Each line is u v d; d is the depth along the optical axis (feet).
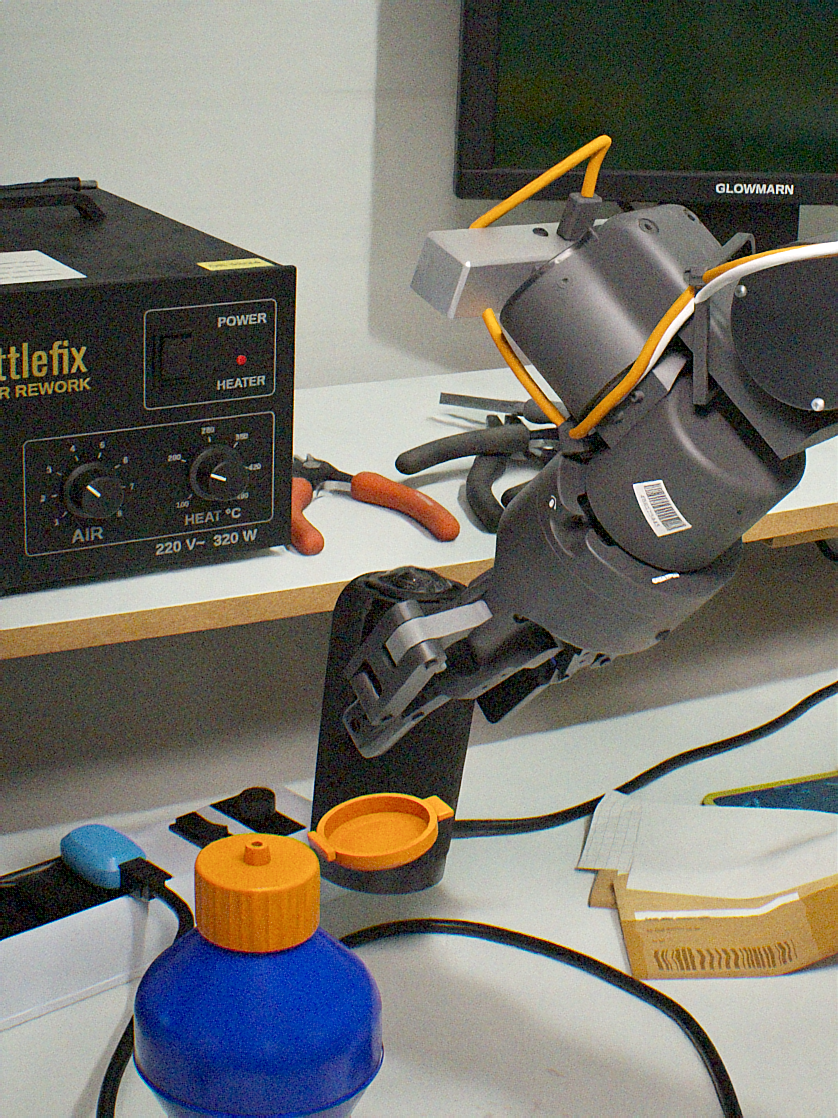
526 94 3.856
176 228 3.181
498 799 3.266
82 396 2.781
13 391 2.721
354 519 3.216
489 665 2.410
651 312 2.192
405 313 4.184
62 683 3.619
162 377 2.833
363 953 2.764
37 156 3.712
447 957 2.766
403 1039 2.553
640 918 2.859
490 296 2.352
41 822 3.085
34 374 2.733
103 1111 2.195
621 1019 2.626
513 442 3.425
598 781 3.349
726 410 2.218
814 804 3.266
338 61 3.992
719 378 2.153
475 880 2.992
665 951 2.779
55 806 3.142
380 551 3.076
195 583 2.899
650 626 2.287
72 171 3.753
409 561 3.039
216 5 3.836
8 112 3.666
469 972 2.729
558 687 3.732
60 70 3.702
